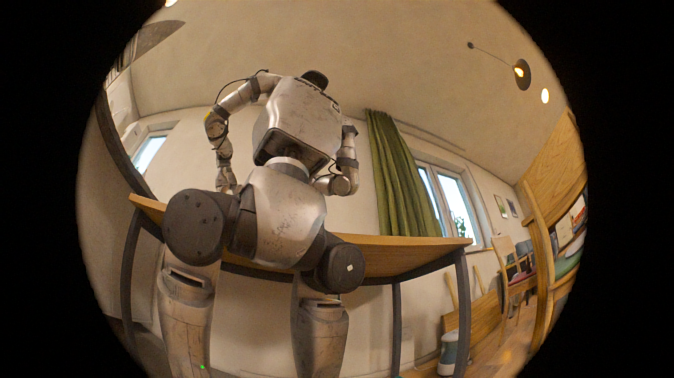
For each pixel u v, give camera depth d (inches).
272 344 25.39
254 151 12.49
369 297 36.04
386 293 37.23
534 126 46.17
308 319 8.93
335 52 49.11
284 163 10.60
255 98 15.58
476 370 9.23
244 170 47.32
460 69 44.28
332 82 60.83
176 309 4.07
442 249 19.78
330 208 47.04
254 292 31.18
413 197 47.63
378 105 69.23
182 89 49.50
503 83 38.12
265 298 31.13
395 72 54.37
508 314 25.89
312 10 32.49
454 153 88.18
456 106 61.68
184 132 50.33
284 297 32.33
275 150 12.52
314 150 12.07
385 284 35.11
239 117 60.62
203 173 43.23
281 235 7.84
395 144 60.65
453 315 30.16
